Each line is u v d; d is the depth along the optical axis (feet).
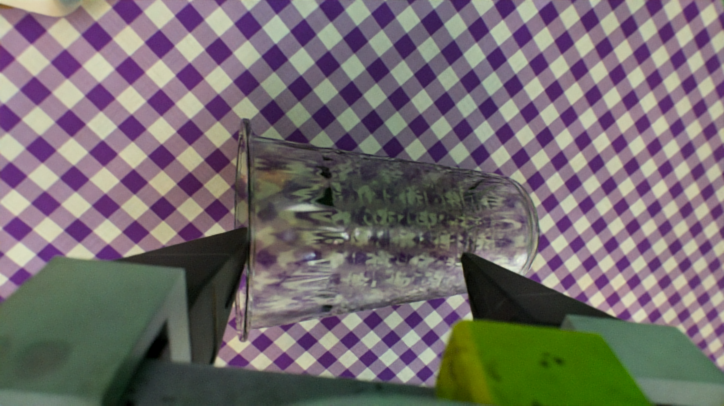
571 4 0.613
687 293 0.810
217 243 0.379
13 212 0.537
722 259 0.805
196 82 0.540
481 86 0.618
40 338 0.184
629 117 0.682
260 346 0.657
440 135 0.625
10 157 0.520
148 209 0.569
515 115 0.641
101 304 0.207
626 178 0.712
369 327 0.687
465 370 0.165
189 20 0.520
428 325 0.710
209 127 0.557
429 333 0.714
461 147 0.637
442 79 0.604
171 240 0.586
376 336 0.695
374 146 0.609
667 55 0.666
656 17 0.645
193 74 0.537
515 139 0.652
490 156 0.651
